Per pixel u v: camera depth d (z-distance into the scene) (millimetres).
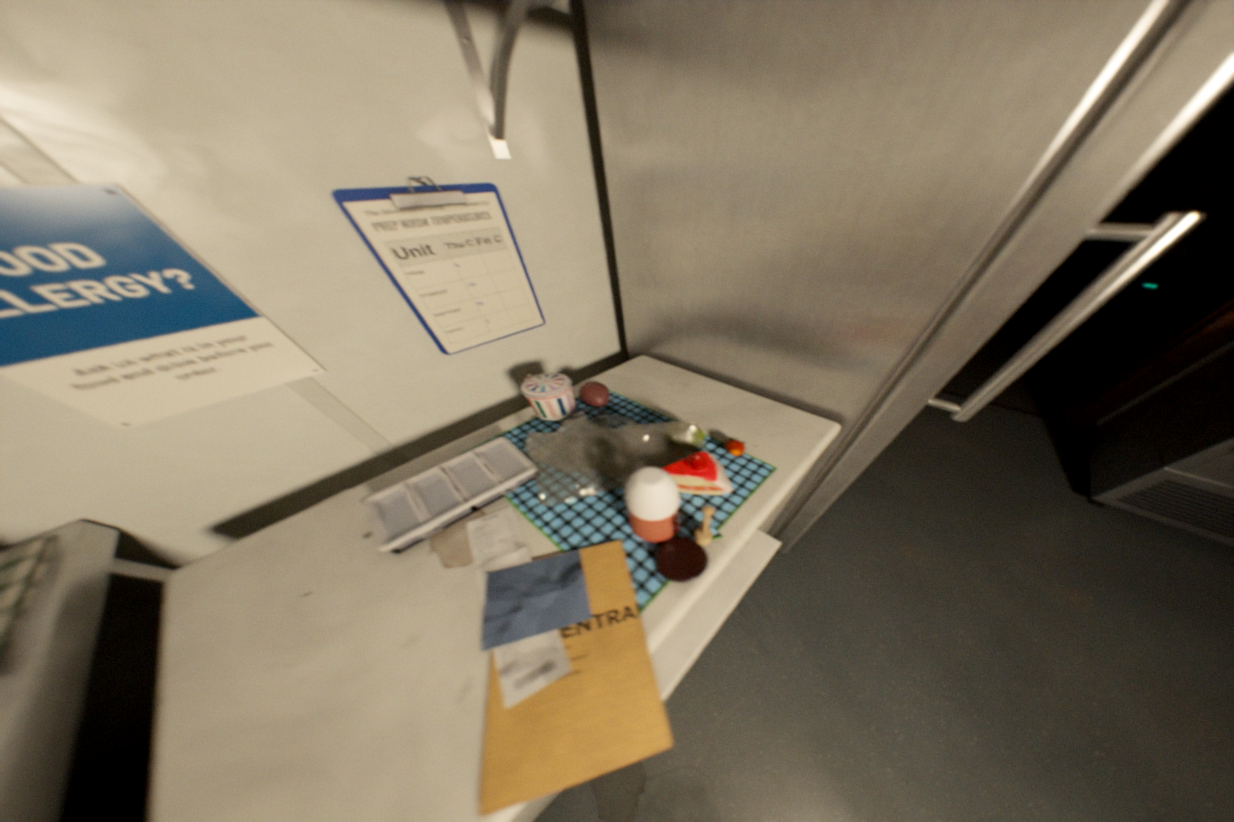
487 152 515
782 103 378
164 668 321
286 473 560
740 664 883
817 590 1031
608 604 350
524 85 503
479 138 499
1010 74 275
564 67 525
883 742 754
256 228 398
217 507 519
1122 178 273
